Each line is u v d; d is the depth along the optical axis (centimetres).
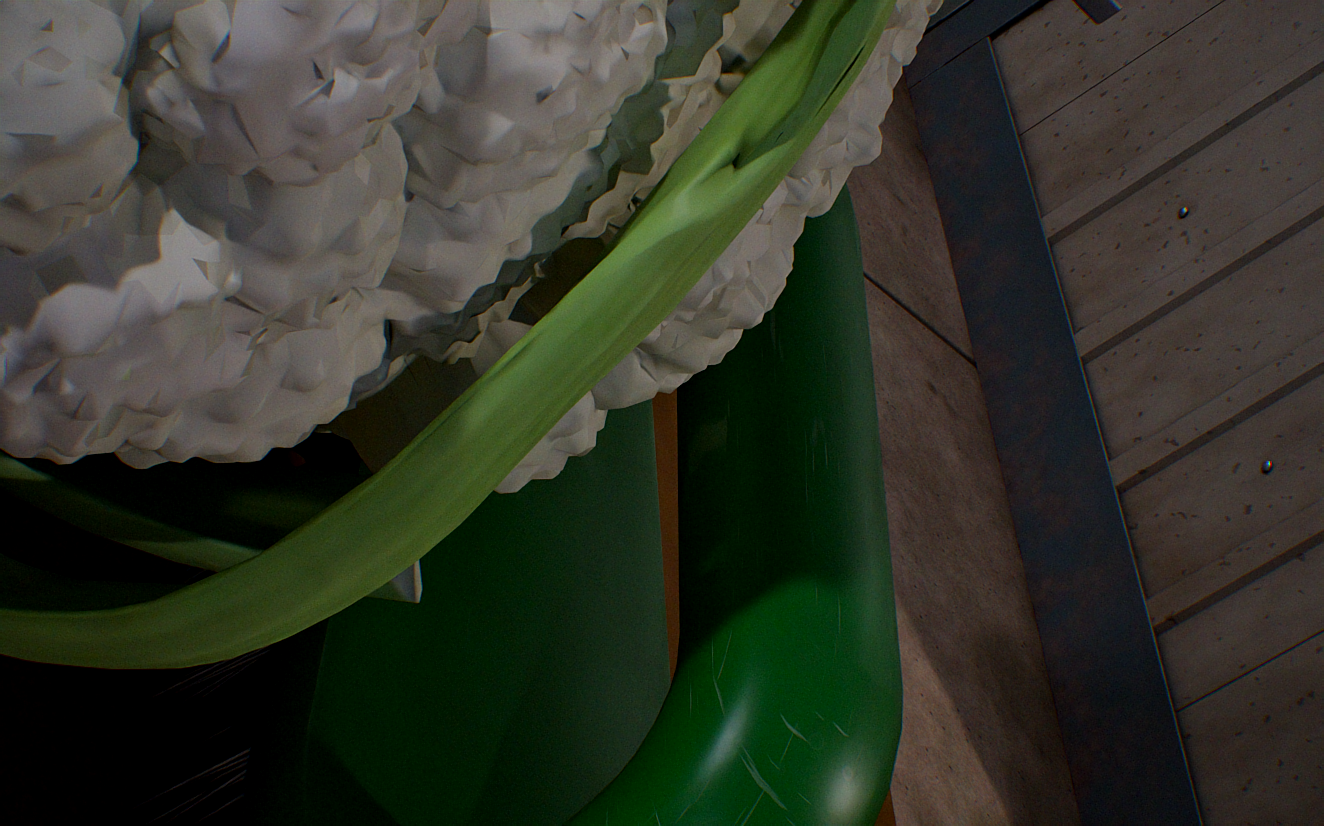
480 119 17.8
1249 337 265.9
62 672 28.8
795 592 25.3
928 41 325.7
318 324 18.6
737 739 24.3
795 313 28.6
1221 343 268.2
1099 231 289.1
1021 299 291.5
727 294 22.8
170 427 18.6
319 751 25.8
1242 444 259.7
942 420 274.9
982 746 240.8
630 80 18.6
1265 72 282.5
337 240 17.7
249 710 31.1
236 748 28.9
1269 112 279.2
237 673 29.3
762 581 25.3
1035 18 314.7
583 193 19.7
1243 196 276.0
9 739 27.5
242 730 30.2
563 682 30.0
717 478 26.6
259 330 18.0
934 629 245.7
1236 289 270.3
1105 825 247.4
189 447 19.0
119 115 15.8
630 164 20.6
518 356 19.9
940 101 318.4
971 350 293.0
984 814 233.6
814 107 19.5
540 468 24.1
